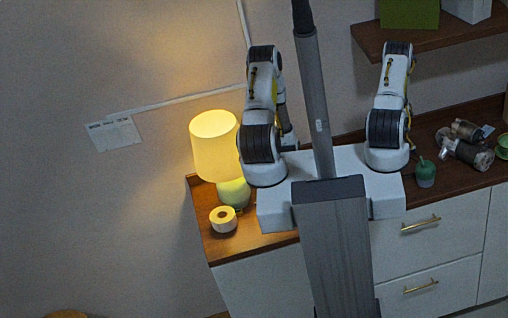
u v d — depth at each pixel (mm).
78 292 2584
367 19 2111
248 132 1546
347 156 1708
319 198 1464
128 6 1815
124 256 2524
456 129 2262
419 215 2290
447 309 2857
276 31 2030
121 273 2588
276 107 1802
